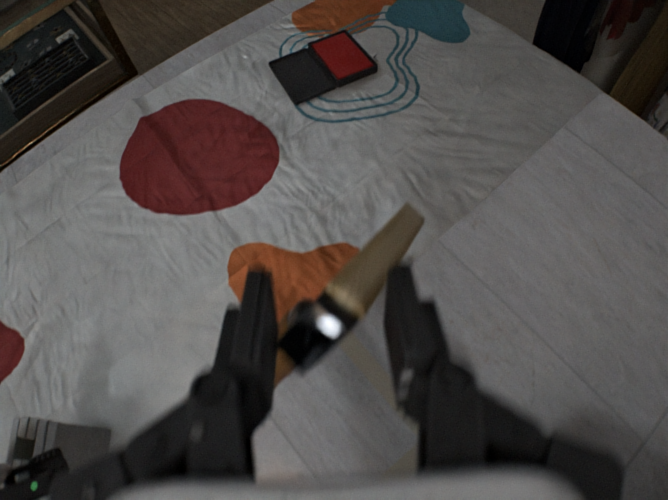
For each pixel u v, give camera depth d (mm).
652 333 427
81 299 502
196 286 499
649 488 355
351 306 120
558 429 395
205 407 96
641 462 368
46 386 453
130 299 497
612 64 1401
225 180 567
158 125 625
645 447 374
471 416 93
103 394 446
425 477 77
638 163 532
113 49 809
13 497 221
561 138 560
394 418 416
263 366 114
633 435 381
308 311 116
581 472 86
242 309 120
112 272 516
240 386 108
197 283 501
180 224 541
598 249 480
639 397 398
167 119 632
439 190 534
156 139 603
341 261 499
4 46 641
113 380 453
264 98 633
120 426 428
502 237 498
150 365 458
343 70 627
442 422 92
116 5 2297
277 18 729
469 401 96
